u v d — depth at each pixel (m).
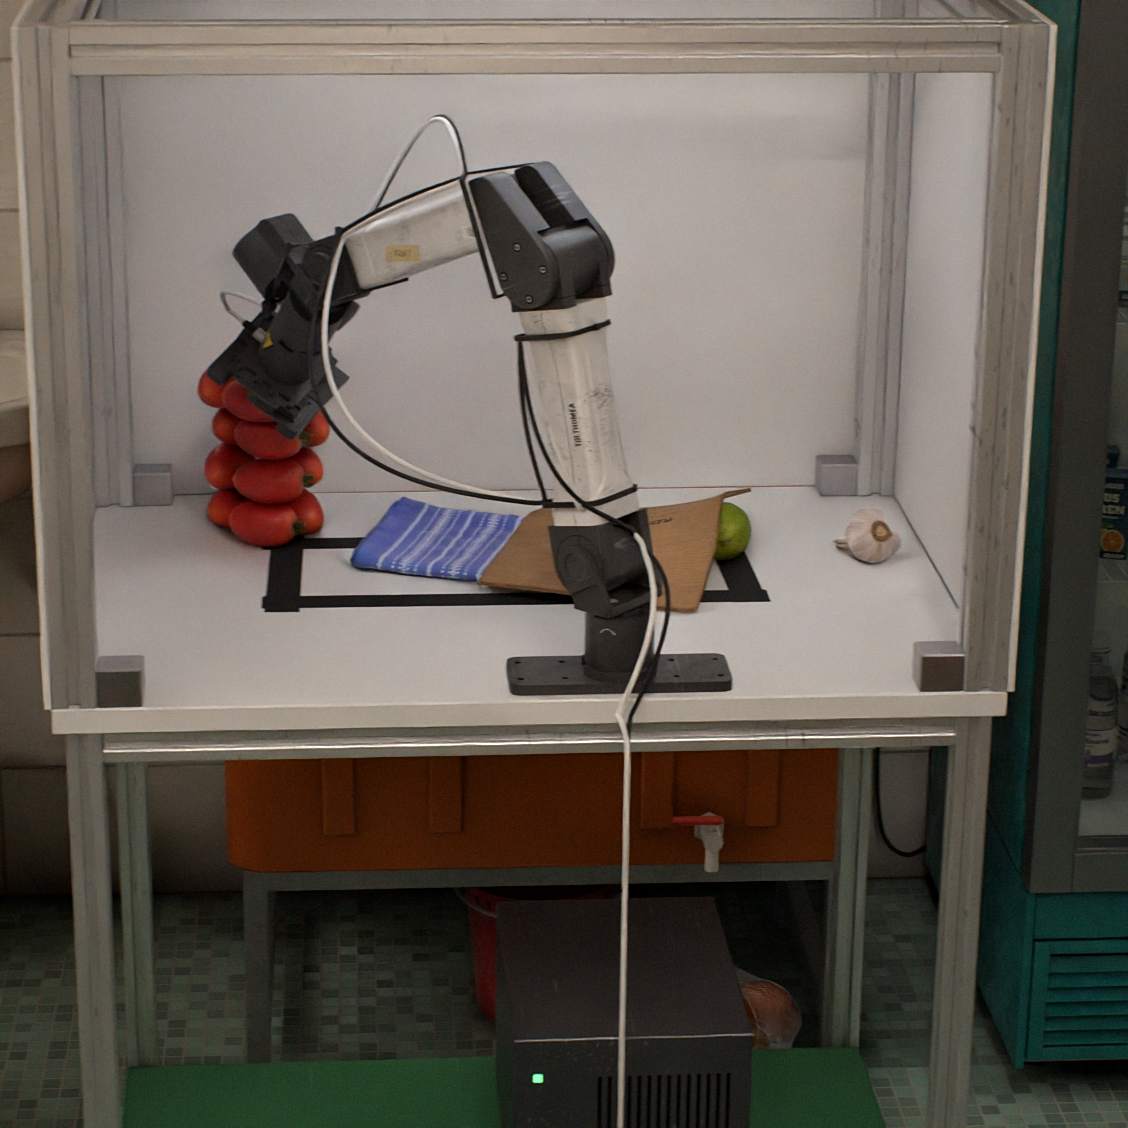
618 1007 3.055
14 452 3.715
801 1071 3.372
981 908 3.939
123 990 4.024
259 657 2.749
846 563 3.008
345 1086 3.330
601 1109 3.020
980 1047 3.898
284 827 3.661
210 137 3.072
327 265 2.713
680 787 3.679
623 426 3.207
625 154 3.109
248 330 2.898
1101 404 3.457
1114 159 3.362
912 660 2.757
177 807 4.262
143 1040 3.368
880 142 3.084
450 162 3.099
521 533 3.028
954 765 2.719
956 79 2.864
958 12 2.700
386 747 2.671
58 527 2.570
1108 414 3.465
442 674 2.713
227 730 2.643
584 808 3.680
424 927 4.210
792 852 3.719
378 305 3.143
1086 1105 3.759
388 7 3.041
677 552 2.951
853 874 3.365
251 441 2.996
